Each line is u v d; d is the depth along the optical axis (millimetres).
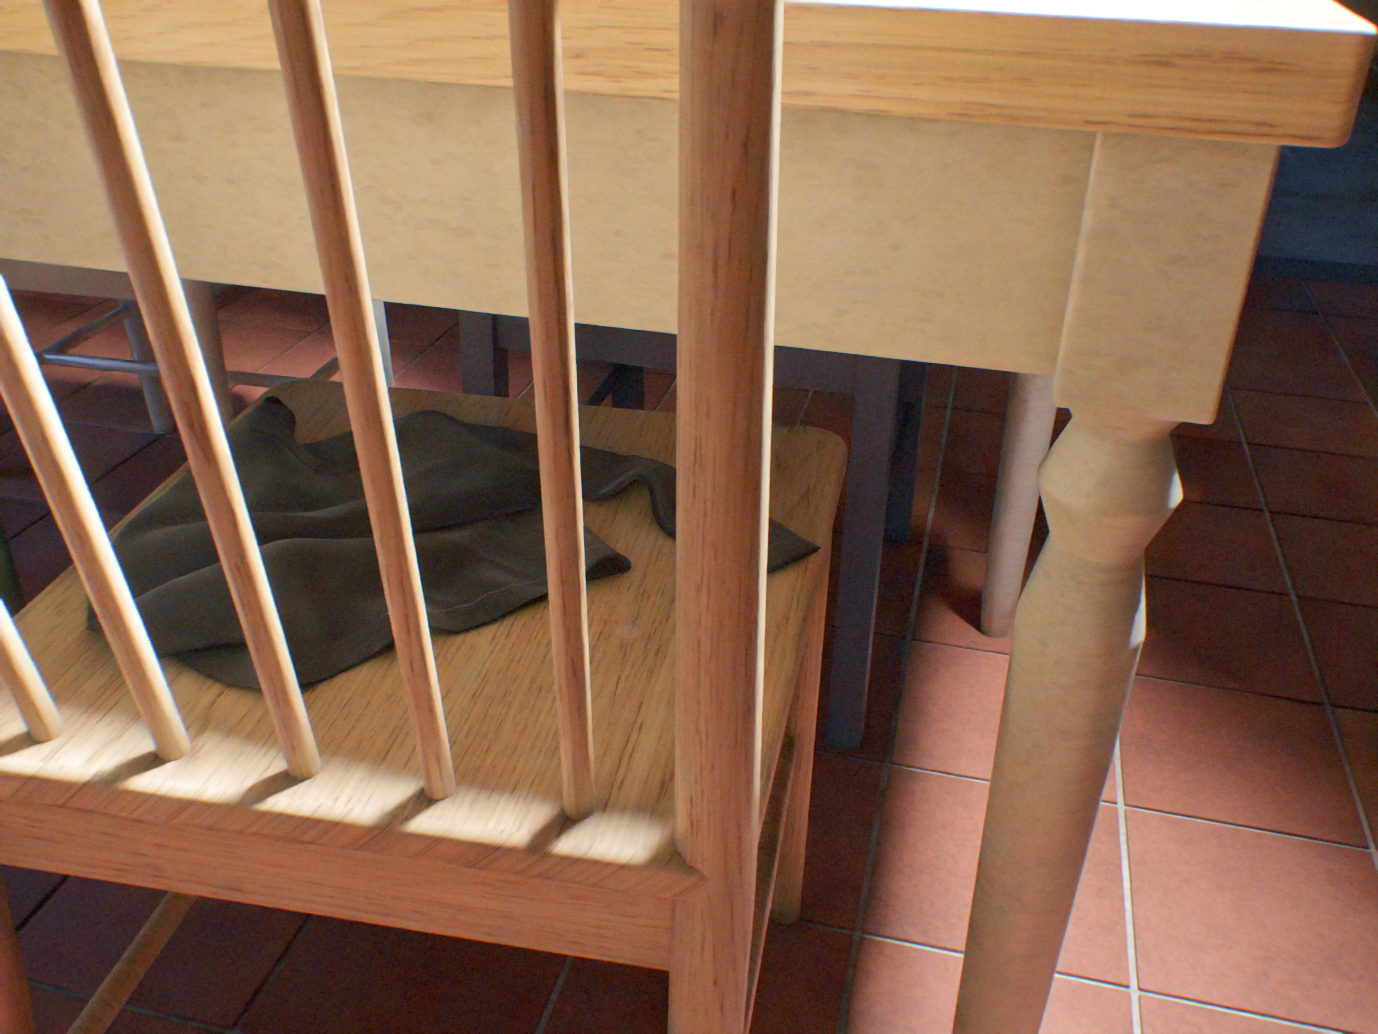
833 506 786
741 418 384
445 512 717
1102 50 436
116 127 366
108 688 601
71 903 1078
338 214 370
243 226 599
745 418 385
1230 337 489
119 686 603
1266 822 1199
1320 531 1703
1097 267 488
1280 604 1539
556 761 562
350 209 372
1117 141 465
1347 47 417
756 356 375
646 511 767
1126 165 468
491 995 1003
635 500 779
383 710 591
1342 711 1354
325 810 533
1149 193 471
